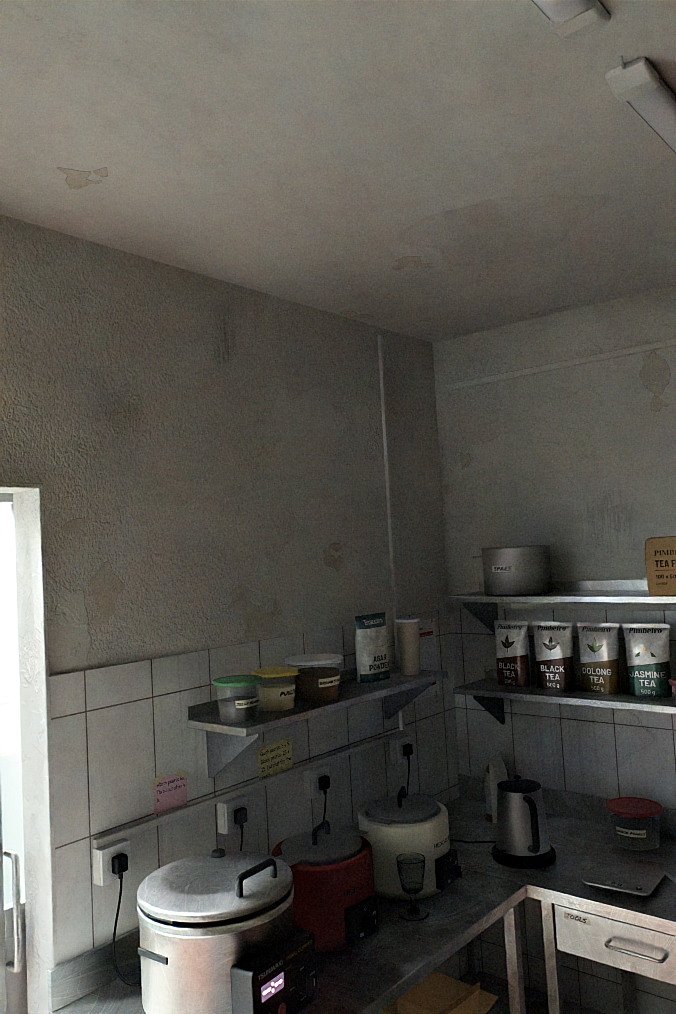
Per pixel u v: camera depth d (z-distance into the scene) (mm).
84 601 2005
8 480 1876
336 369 2836
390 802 2425
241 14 1250
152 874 1866
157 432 2215
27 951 1942
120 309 2151
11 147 1610
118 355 2136
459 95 1506
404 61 1392
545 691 2814
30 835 1938
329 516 2749
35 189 1793
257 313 2551
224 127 1574
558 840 2708
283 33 1301
